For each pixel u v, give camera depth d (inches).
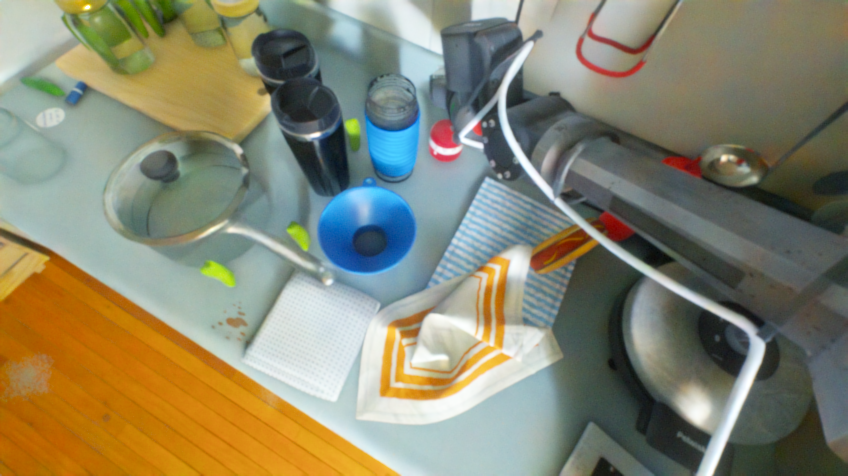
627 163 8.32
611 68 20.04
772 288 5.74
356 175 23.97
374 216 21.30
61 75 26.19
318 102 17.69
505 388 18.73
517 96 11.65
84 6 21.18
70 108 24.93
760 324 16.52
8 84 26.06
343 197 20.46
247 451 44.29
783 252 5.73
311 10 26.51
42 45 26.95
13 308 49.89
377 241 21.95
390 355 19.05
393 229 20.94
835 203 17.51
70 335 48.84
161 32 27.01
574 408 18.51
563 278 21.47
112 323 49.84
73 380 46.49
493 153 11.42
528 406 18.42
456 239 22.16
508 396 18.57
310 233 21.91
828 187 19.16
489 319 19.42
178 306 19.50
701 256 6.65
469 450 17.40
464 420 17.95
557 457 17.50
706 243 6.46
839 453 5.09
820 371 5.45
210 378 47.59
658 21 17.20
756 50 16.27
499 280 21.00
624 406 18.70
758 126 18.77
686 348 16.02
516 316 20.07
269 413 46.24
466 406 18.16
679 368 15.73
